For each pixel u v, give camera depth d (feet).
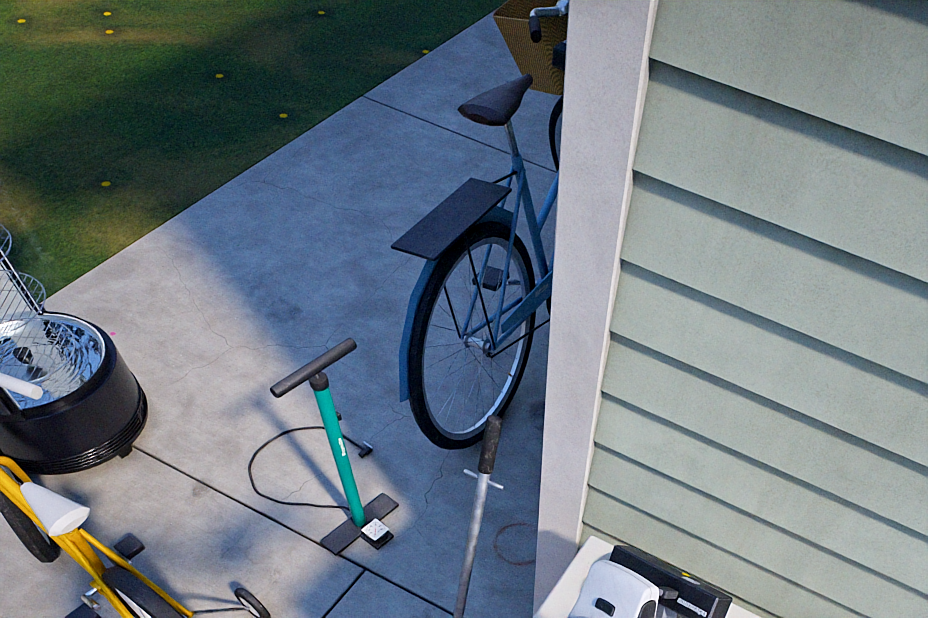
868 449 3.316
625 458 4.152
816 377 3.146
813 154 2.501
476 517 5.045
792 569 4.149
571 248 3.188
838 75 2.284
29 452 6.891
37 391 5.249
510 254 6.891
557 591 4.284
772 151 2.552
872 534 3.679
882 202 2.505
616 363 3.627
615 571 1.985
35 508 4.930
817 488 3.640
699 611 2.023
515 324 7.450
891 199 2.486
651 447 3.952
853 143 2.425
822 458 3.459
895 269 2.631
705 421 3.621
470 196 6.275
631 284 3.246
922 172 2.393
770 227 2.769
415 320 6.217
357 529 7.248
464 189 6.340
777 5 2.234
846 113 2.342
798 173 2.562
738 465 3.767
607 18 2.437
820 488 3.632
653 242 3.022
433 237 5.936
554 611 4.215
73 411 6.734
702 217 2.860
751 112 2.499
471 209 6.160
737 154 2.610
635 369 3.600
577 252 3.189
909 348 2.841
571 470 4.371
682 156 2.699
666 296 3.208
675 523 4.326
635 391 3.692
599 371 3.659
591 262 3.193
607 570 1.999
